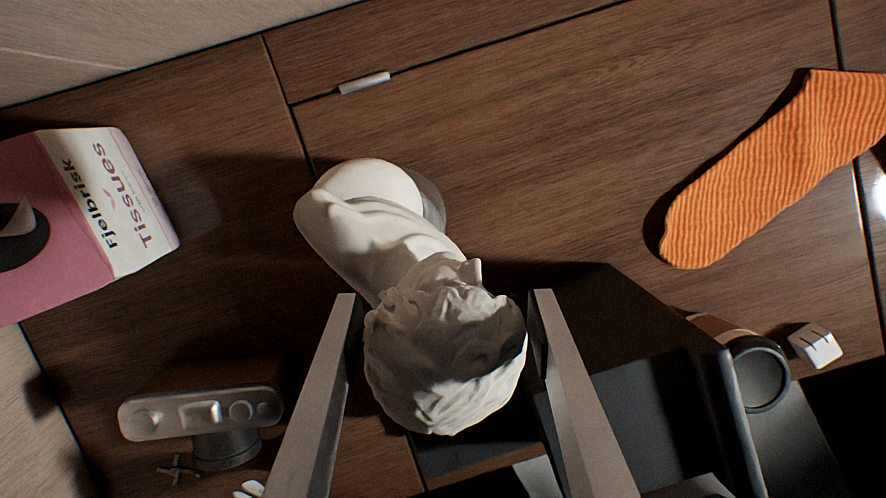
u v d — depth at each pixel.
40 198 0.422
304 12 0.508
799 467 0.855
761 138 0.564
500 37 0.538
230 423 0.510
